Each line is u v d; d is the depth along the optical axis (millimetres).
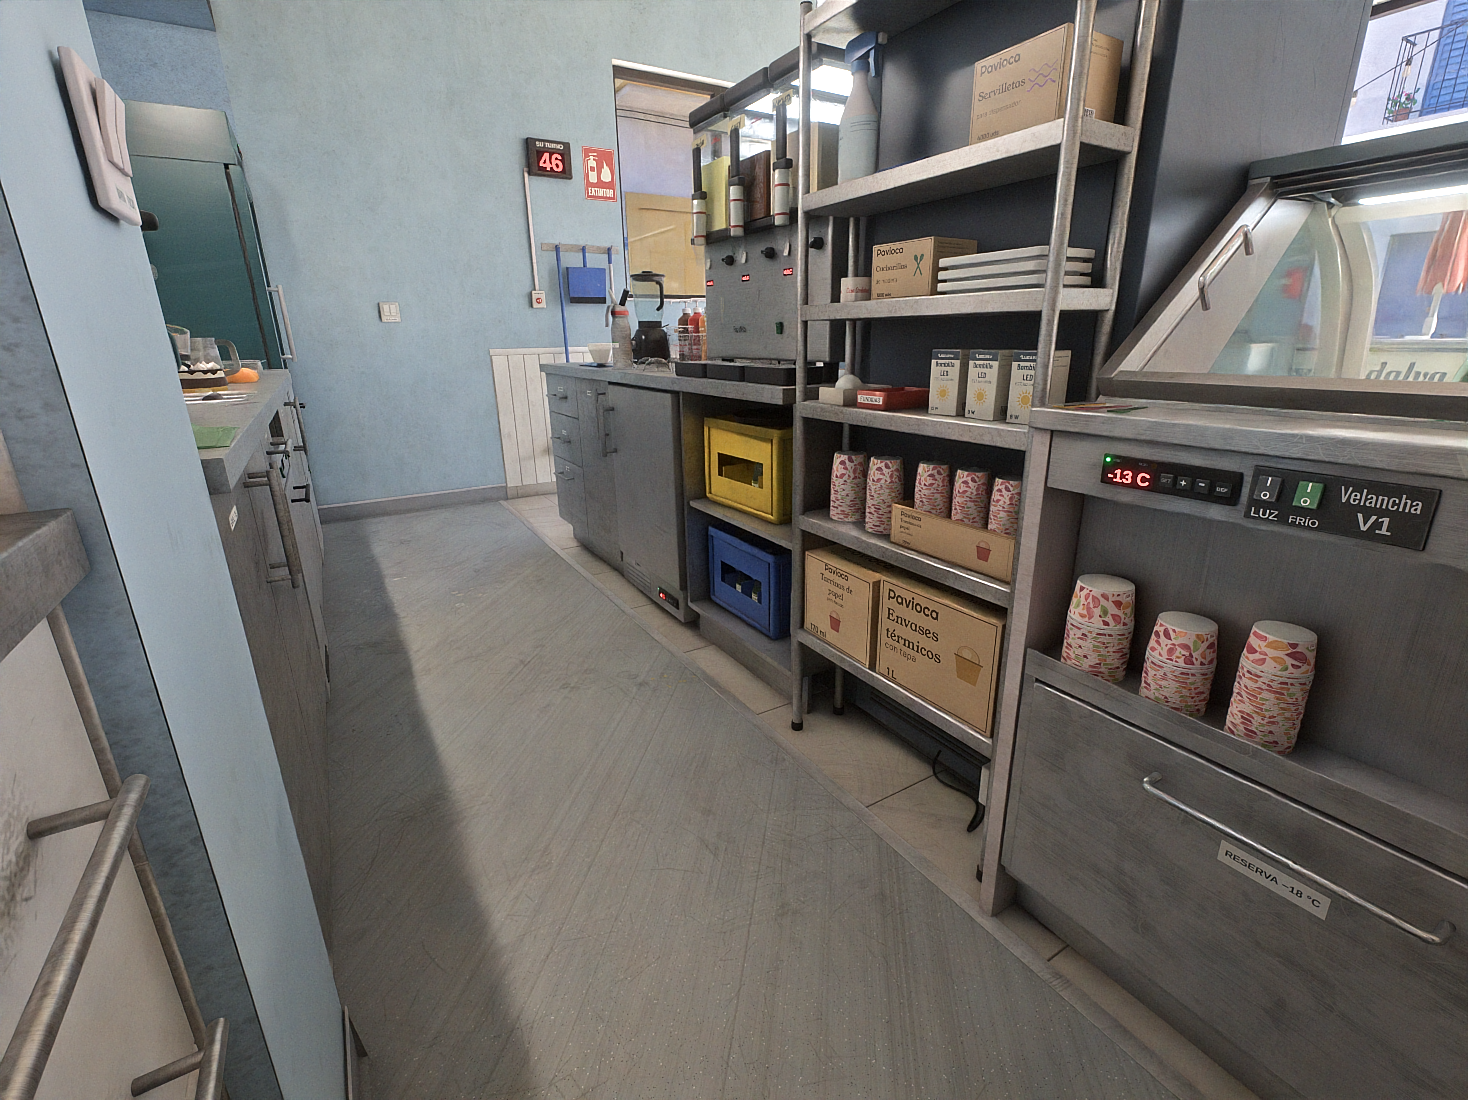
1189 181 1034
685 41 4277
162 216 2768
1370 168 998
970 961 1125
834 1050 989
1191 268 1047
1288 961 794
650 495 2376
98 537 405
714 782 1585
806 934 1181
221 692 612
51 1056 316
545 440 4432
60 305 401
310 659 1553
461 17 3634
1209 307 999
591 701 1946
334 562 3204
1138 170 1009
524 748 1729
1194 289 1045
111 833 324
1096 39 937
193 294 2878
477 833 1434
